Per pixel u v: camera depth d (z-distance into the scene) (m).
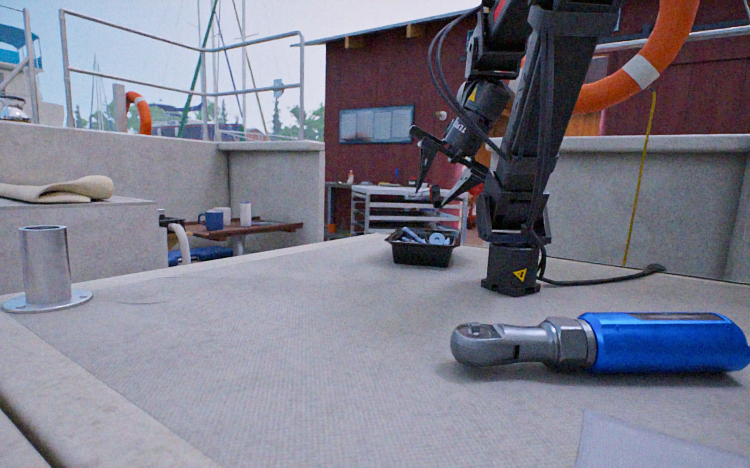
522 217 0.497
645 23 3.092
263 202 2.506
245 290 0.468
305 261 0.631
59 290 0.393
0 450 0.195
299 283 0.506
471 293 0.494
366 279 0.539
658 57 1.210
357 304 0.435
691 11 1.167
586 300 0.485
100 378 0.264
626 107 3.221
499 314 0.422
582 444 0.217
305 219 2.319
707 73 2.923
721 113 2.905
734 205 1.263
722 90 2.888
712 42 2.889
